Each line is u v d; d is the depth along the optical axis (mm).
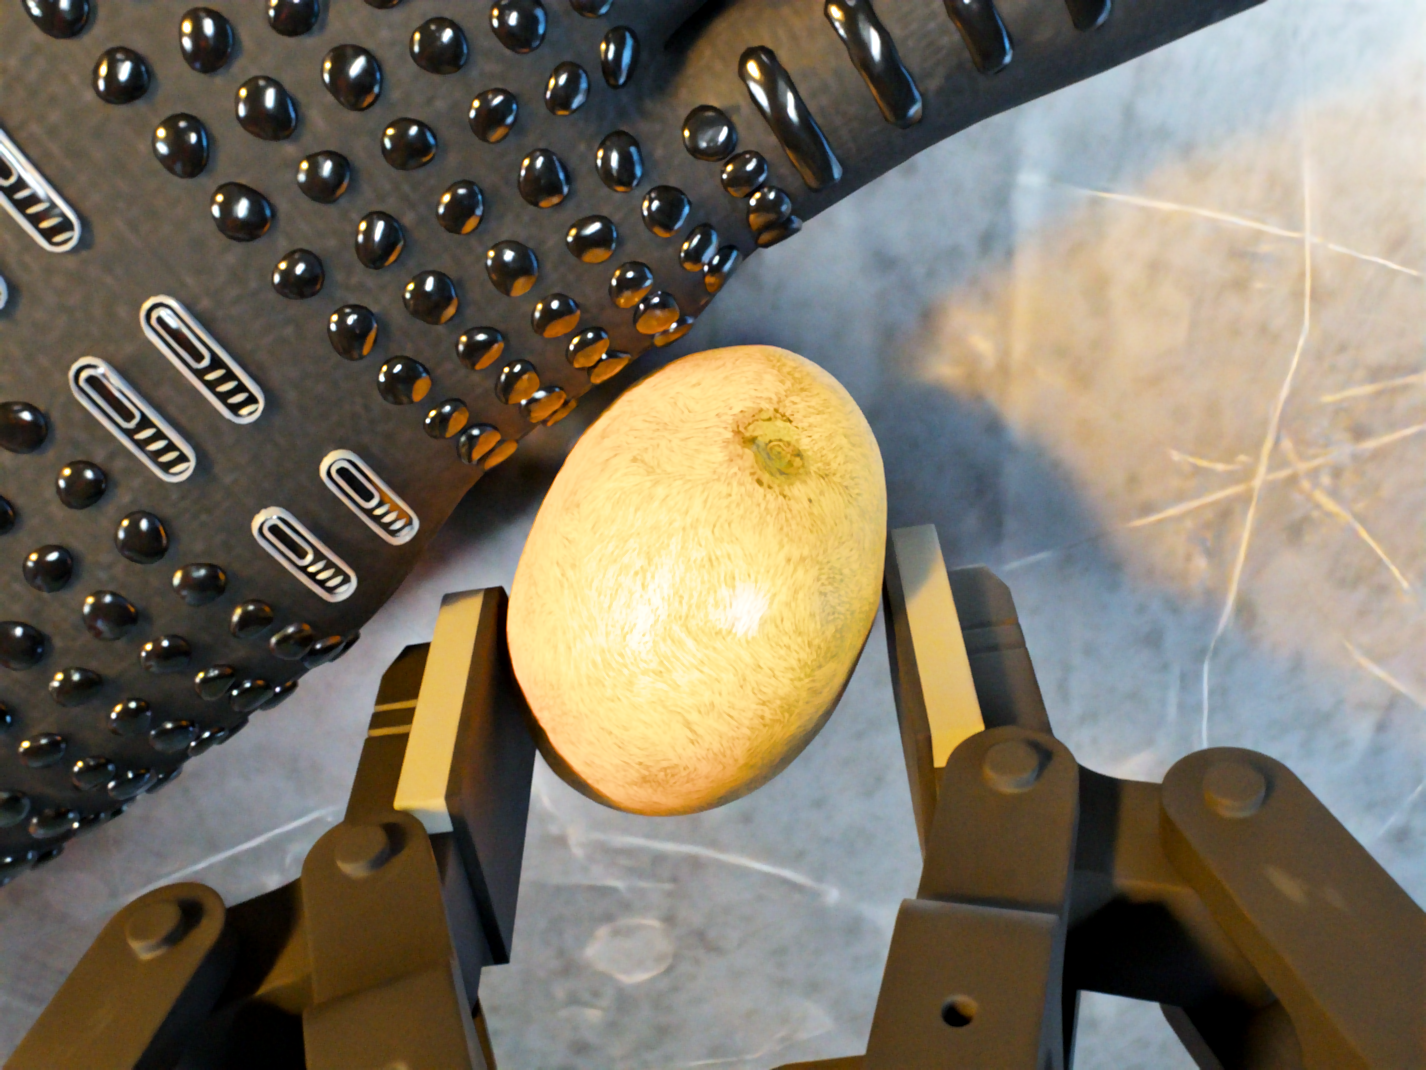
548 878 219
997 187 177
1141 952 132
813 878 225
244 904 143
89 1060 123
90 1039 125
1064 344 188
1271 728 221
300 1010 136
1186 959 131
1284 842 122
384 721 162
